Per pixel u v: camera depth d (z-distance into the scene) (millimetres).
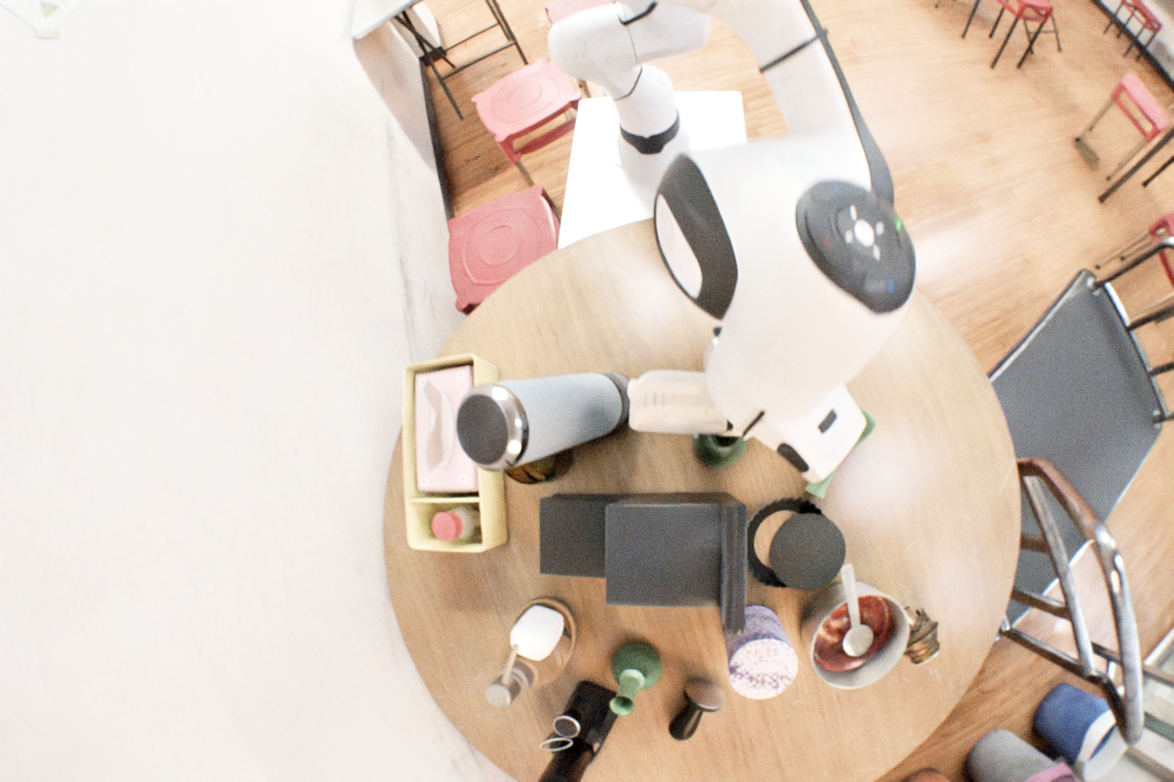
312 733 362
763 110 1456
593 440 585
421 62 2003
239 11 596
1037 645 487
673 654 495
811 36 208
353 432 732
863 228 164
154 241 398
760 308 205
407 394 601
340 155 971
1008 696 761
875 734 385
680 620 504
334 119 978
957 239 1161
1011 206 1105
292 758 312
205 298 481
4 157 142
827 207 166
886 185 229
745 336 230
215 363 476
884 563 448
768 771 414
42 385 211
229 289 533
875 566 451
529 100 1151
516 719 522
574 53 527
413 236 1277
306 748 339
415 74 1846
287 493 531
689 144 772
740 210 207
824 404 280
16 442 167
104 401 290
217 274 513
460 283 1061
